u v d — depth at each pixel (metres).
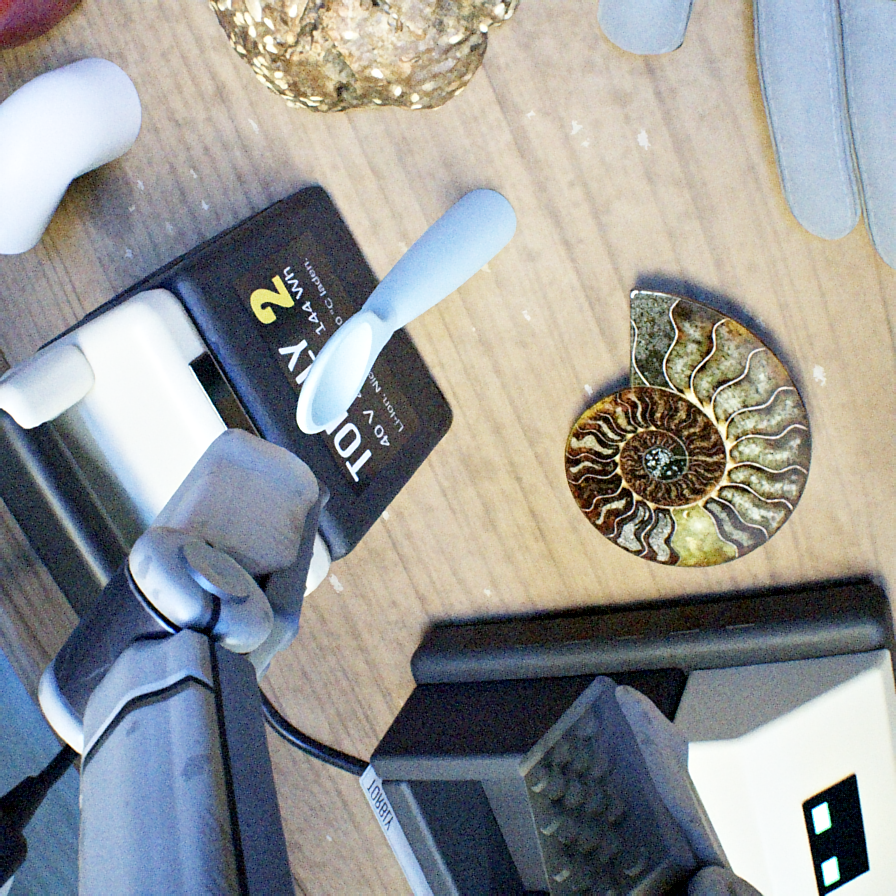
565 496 0.425
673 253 0.374
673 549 0.401
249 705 0.076
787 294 0.365
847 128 0.312
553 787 0.124
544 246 0.390
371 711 0.505
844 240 0.351
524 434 0.421
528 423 0.419
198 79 0.414
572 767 0.125
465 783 0.445
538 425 0.418
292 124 0.407
